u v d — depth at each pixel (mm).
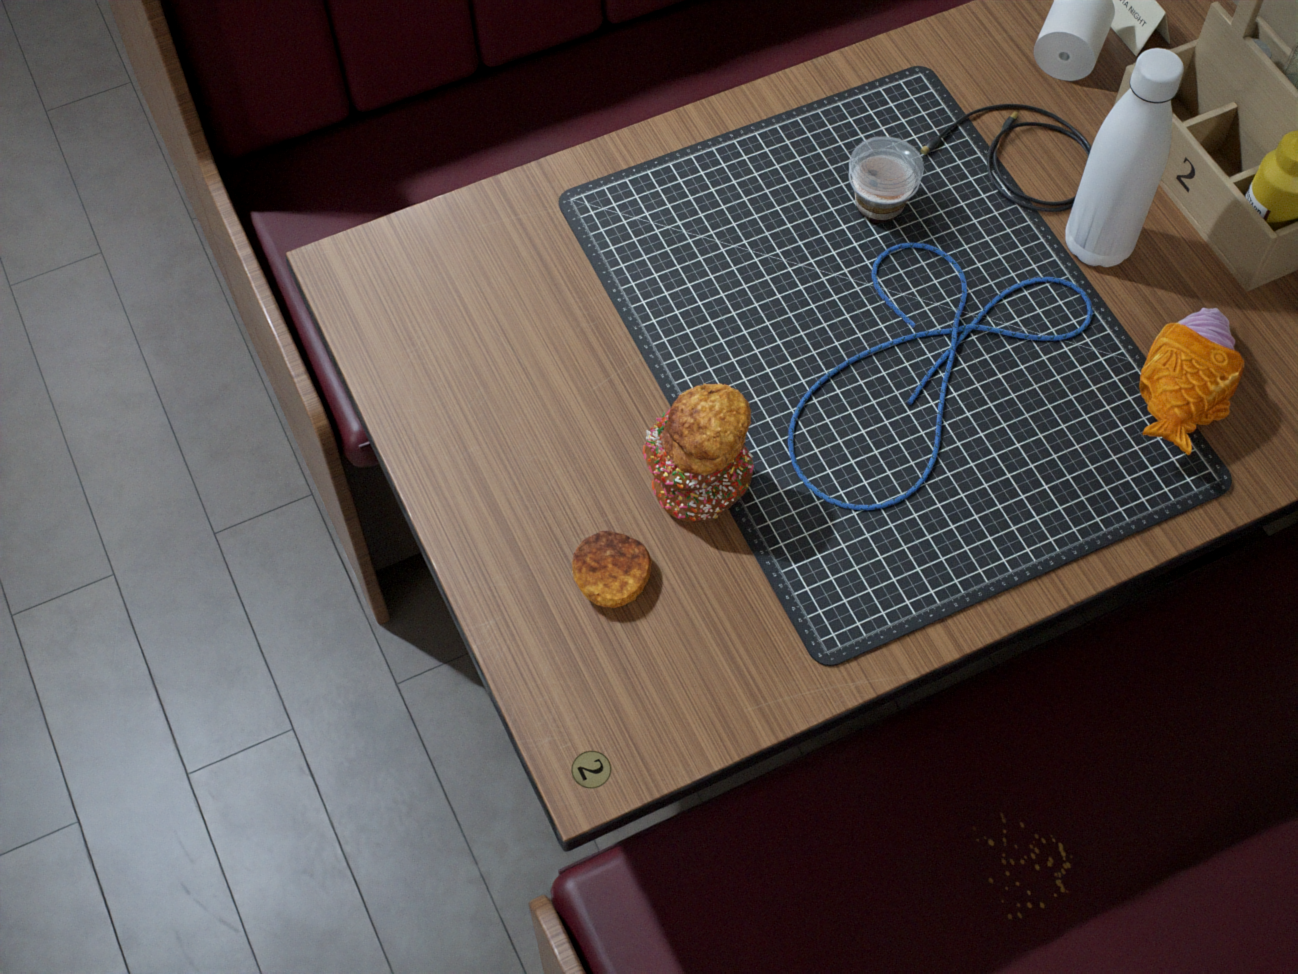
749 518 1586
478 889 2178
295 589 2393
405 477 1612
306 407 1947
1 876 2184
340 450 2038
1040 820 1731
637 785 1459
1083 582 1558
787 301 1712
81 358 2591
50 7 2965
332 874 2188
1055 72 1863
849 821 1730
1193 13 1921
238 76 2055
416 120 2202
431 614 2374
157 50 1931
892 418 1642
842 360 1676
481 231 1761
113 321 2625
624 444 1631
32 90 2867
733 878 1700
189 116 2007
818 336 1690
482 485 1608
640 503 1598
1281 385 1667
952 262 1731
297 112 2132
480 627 1534
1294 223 1660
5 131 2821
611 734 1482
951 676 2329
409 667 2334
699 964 1657
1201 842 1719
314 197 2137
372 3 2064
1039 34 1849
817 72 1873
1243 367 1620
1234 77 1739
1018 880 1699
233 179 2157
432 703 2307
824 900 1689
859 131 1825
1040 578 1560
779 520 1585
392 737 2282
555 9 2196
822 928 1675
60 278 2667
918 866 1706
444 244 1752
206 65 2024
